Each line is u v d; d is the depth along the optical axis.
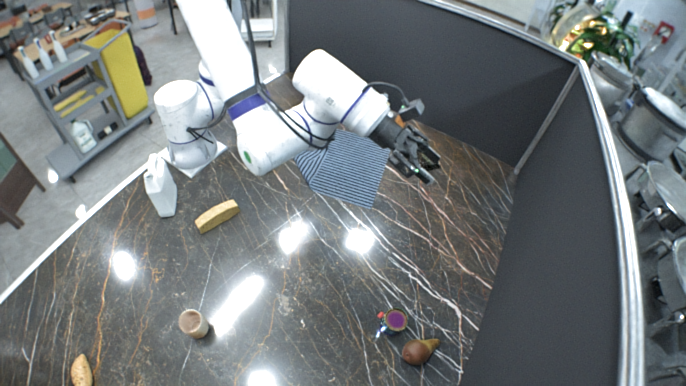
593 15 2.634
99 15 2.457
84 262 0.769
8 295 0.636
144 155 2.253
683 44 4.033
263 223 0.952
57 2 4.043
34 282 0.686
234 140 1.188
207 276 0.813
